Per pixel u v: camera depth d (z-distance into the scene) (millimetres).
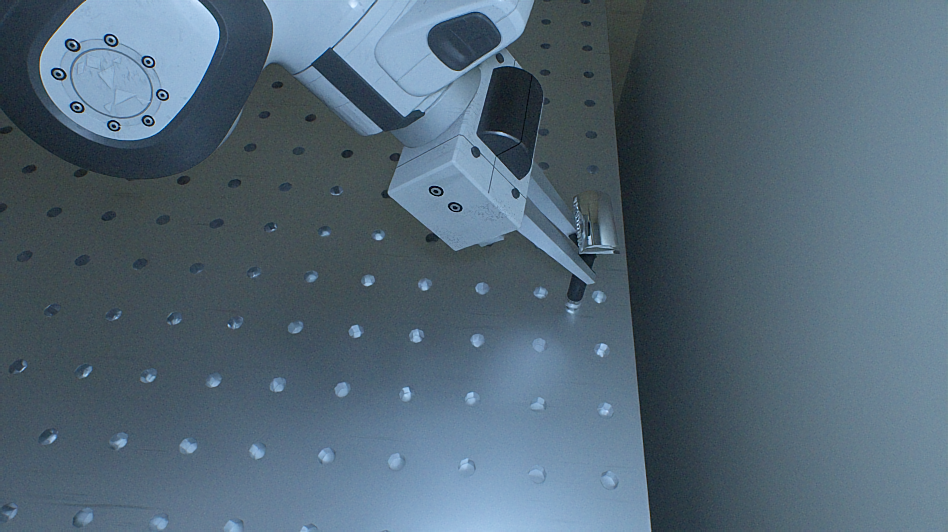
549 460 404
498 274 495
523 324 467
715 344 503
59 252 506
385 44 251
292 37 250
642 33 840
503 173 309
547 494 391
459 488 393
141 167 246
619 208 539
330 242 515
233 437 413
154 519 386
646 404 708
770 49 433
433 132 300
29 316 470
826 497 334
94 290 484
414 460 404
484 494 391
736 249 470
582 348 455
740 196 469
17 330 462
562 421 421
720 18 538
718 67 534
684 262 595
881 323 295
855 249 318
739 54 489
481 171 293
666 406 630
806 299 363
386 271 497
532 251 510
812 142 368
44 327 464
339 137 593
